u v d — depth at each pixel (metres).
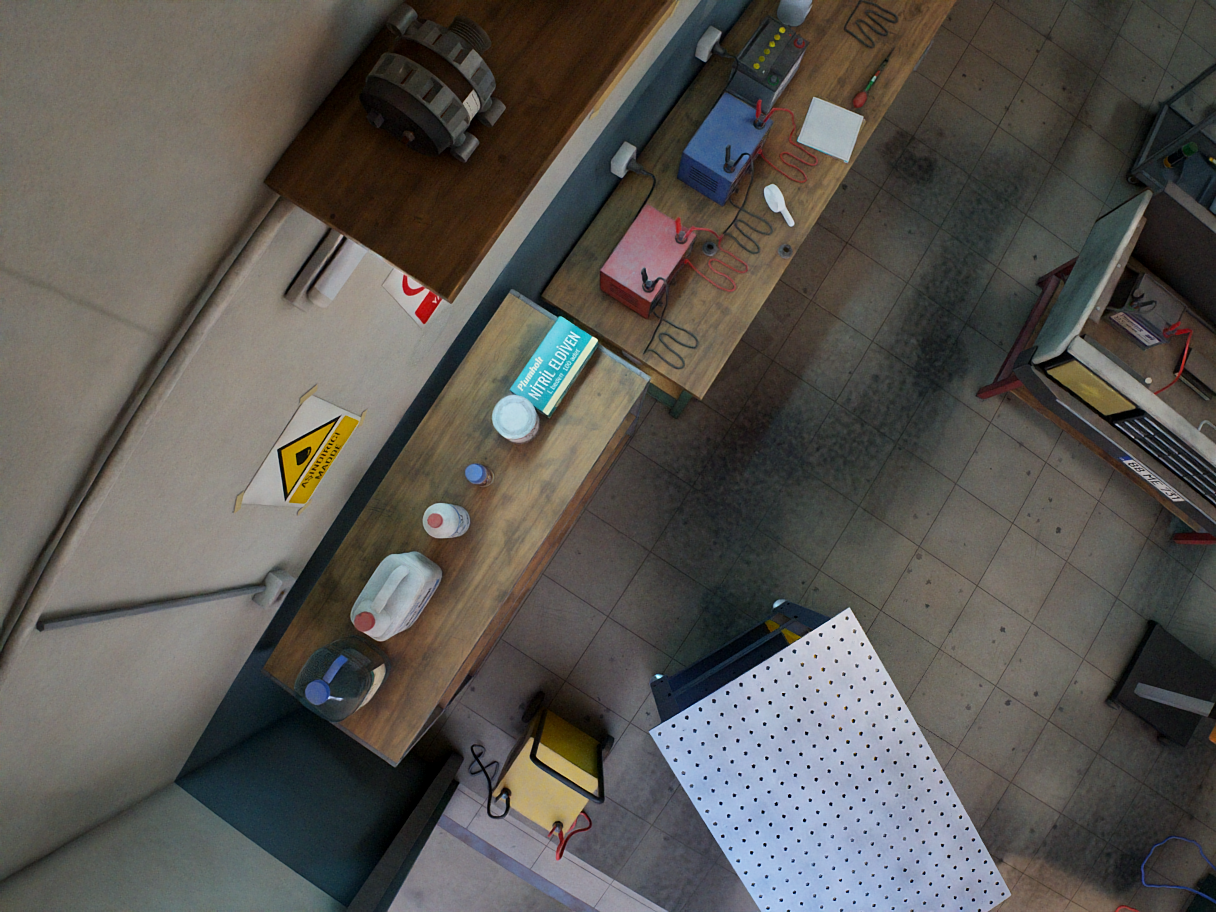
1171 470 2.779
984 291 3.468
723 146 2.460
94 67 0.609
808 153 2.670
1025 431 3.420
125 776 1.633
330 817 2.367
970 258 3.479
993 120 3.538
